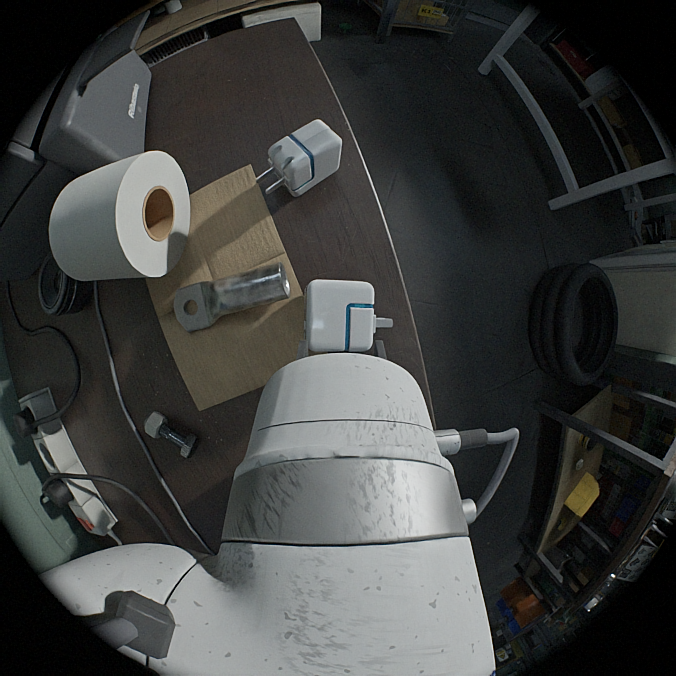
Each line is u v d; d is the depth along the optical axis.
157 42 0.373
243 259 0.184
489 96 0.838
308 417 0.078
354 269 0.195
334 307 0.166
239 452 0.207
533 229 0.945
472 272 0.950
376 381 0.092
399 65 0.797
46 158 0.062
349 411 0.079
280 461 0.056
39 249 0.136
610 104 0.572
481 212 0.922
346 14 0.704
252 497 0.051
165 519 0.214
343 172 0.184
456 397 1.010
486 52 0.777
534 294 0.982
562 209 0.941
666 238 0.705
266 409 0.090
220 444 0.205
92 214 0.089
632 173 0.364
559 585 0.623
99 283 0.179
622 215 0.974
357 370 0.095
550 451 1.114
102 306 0.182
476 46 0.768
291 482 0.050
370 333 0.174
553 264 0.972
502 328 0.989
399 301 0.200
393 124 0.851
